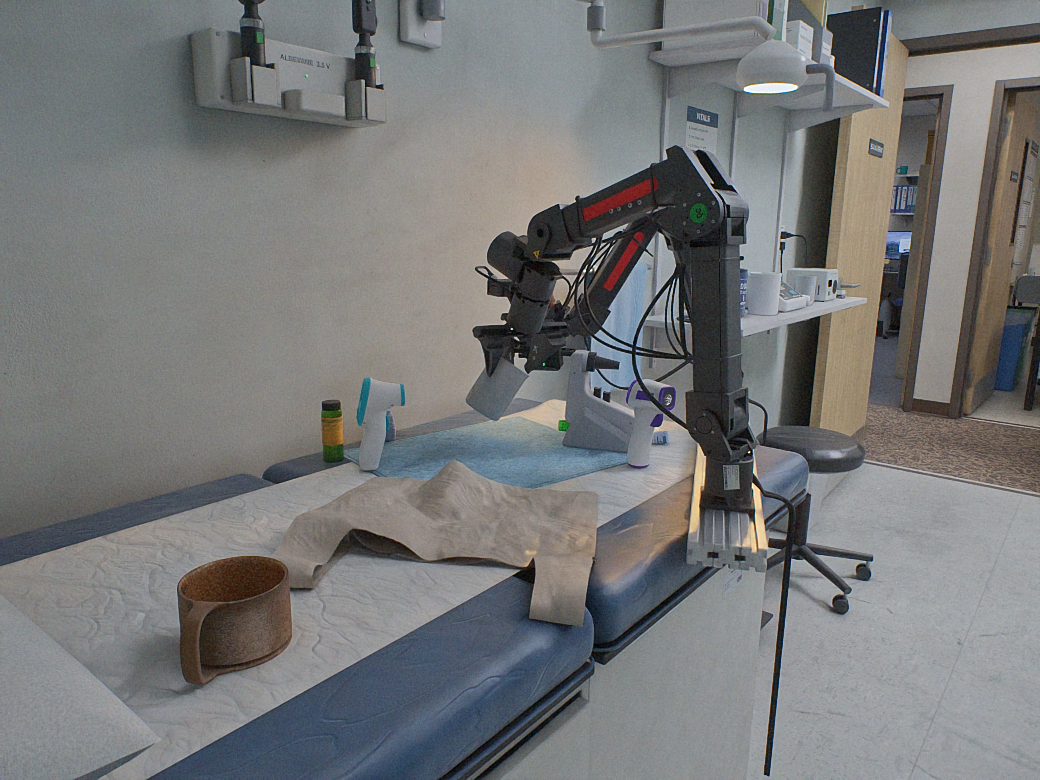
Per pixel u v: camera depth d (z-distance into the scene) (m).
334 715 0.596
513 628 0.727
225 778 0.527
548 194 1.738
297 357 1.263
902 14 3.481
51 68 0.920
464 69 1.469
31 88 0.907
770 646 2.192
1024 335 5.607
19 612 0.611
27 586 0.795
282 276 1.218
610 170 1.927
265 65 1.045
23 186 0.916
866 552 2.835
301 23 1.178
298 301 1.248
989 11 3.273
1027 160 5.152
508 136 1.599
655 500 1.070
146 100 1.013
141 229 1.033
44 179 0.932
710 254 0.917
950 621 2.345
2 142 0.892
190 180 1.076
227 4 1.081
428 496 1.041
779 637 1.003
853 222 3.091
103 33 0.960
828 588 2.549
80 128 0.955
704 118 2.291
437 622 0.736
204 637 0.641
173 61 1.033
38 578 0.812
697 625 1.102
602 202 1.006
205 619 0.638
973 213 4.593
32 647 0.543
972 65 4.474
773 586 2.557
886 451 4.119
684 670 1.088
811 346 3.453
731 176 2.479
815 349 3.507
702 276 0.929
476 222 1.560
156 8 1.006
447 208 1.488
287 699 0.614
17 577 0.814
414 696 0.621
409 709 0.605
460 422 1.470
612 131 1.908
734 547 0.850
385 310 1.401
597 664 0.875
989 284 4.750
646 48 1.976
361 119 1.177
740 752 1.356
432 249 1.473
